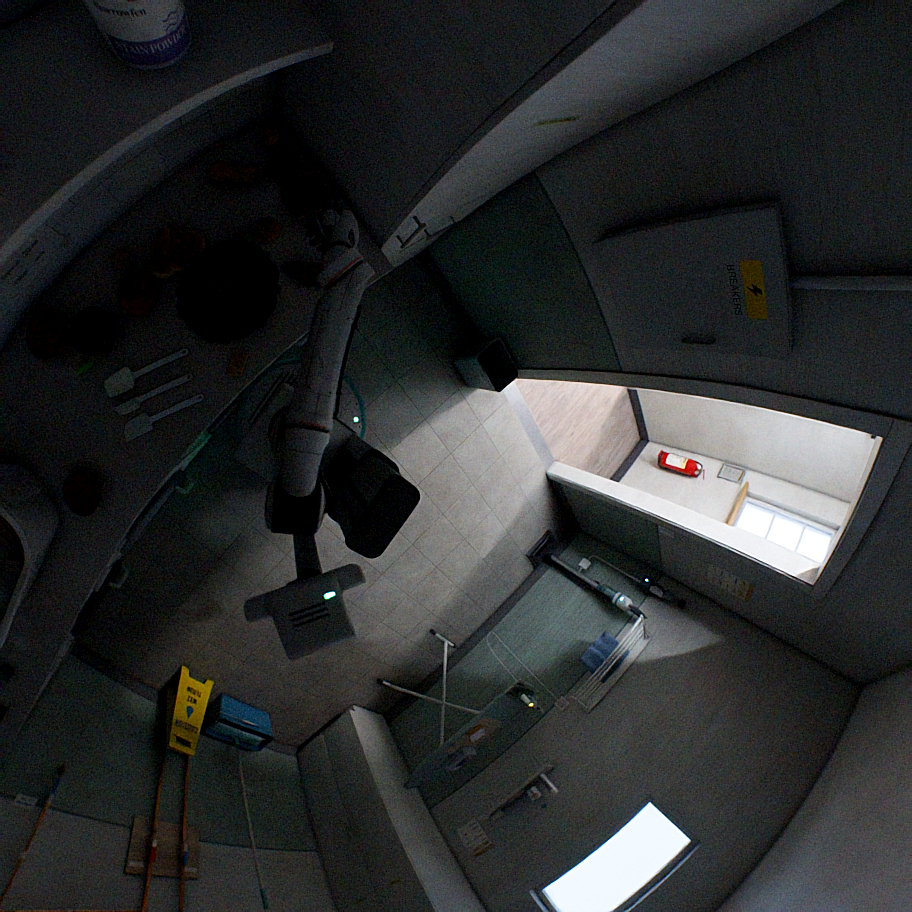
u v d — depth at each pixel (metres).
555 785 1.552
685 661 1.647
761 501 1.981
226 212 0.531
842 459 1.272
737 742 1.103
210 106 0.315
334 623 0.390
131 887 0.477
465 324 1.864
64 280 0.368
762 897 0.427
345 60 0.266
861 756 0.504
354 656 2.268
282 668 1.999
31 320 0.321
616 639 2.057
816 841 0.426
